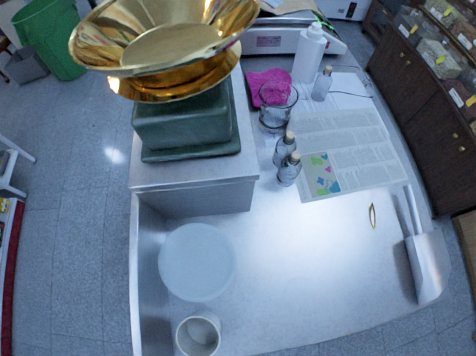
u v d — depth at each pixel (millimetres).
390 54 1457
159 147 262
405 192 393
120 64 195
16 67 1747
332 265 378
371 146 483
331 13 2136
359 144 484
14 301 1035
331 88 562
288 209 425
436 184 1209
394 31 1340
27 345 922
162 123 222
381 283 357
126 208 1334
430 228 396
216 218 420
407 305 334
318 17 604
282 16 508
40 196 1367
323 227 408
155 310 288
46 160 1499
